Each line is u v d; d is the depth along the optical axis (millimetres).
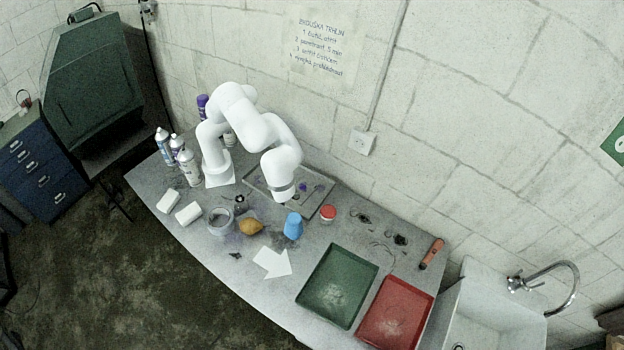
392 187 882
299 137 980
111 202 1546
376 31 551
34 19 675
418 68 560
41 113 966
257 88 922
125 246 1368
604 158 373
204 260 687
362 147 798
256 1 650
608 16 208
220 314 1253
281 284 687
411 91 613
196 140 1052
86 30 645
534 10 315
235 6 699
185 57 1047
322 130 887
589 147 392
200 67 1033
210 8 754
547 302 726
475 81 498
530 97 436
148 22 911
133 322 1040
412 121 670
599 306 579
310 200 924
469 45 452
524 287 722
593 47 271
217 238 750
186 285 1322
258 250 751
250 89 638
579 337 753
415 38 512
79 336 808
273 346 1186
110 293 1104
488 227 742
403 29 512
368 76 652
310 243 803
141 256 1360
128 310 1079
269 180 590
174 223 749
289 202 901
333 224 870
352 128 772
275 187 603
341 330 615
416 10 464
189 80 1161
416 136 694
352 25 568
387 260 799
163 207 751
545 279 710
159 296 1217
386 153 798
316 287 697
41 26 769
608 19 212
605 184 399
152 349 971
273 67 808
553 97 398
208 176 853
